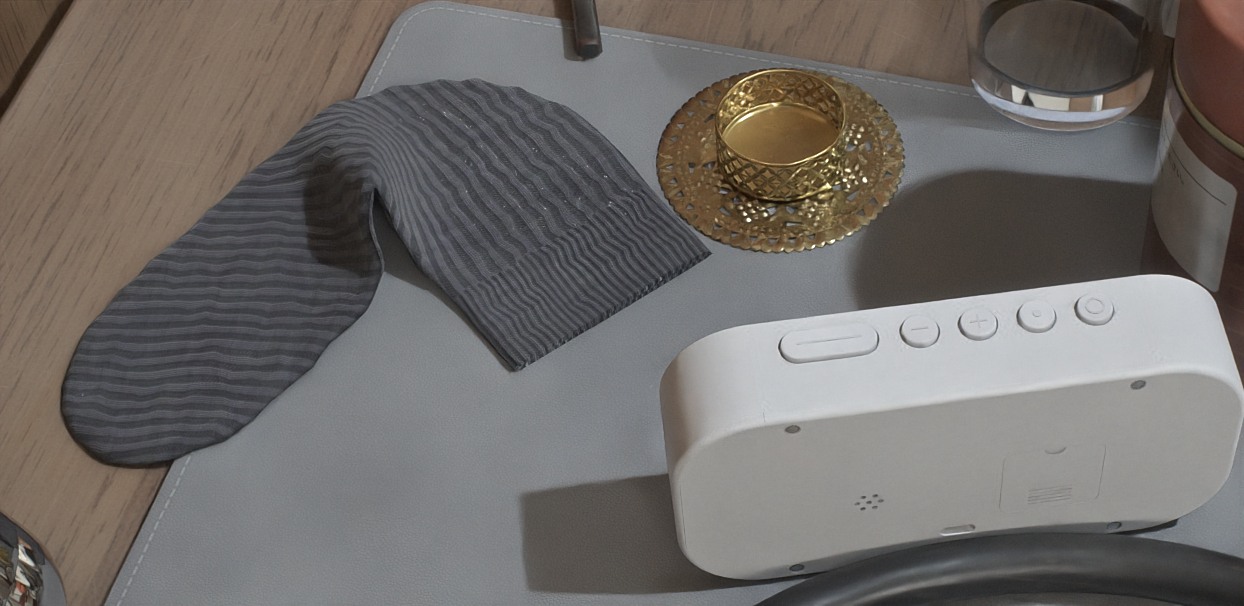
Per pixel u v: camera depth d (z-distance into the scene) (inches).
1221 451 24.35
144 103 31.04
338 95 30.82
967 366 23.30
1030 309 23.60
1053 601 25.09
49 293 29.11
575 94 30.29
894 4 31.04
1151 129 29.15
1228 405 23.68
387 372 27.74
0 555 23.91
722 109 29.12
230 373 27.71
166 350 28.17
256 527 26.52
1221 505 25.65
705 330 27.75
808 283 28.06
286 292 28.40
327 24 31.67
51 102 31.21
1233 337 25.74
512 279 28.25
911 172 29.01
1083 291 23.76
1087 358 23.24
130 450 27.27
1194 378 23.24
